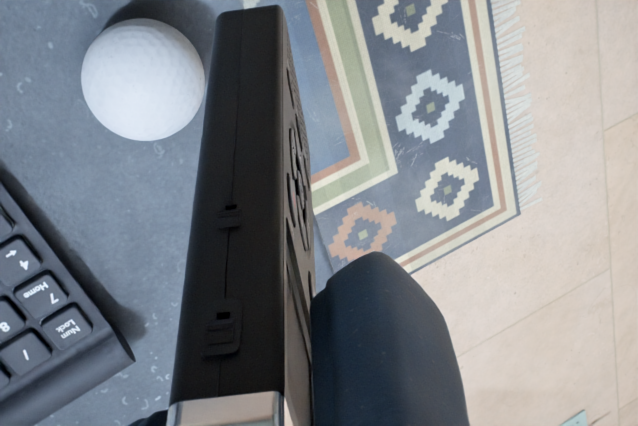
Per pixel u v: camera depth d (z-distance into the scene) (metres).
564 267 1.719
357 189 1.364
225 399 0.082
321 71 1.225
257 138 0.114
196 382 0.084
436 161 1.412
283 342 0.088
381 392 0.078
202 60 0.307
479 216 1.524
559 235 1.662
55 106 0.290
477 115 1.403
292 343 0.107
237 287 0.093
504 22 1.341
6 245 0.294
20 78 0.280
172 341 0.364
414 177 1.407
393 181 1.391
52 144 0.297
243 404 0.081
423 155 1.393
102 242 0.325
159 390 0.374
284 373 0.085
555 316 1.787
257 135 0.115
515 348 1.778
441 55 1.309
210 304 0.092
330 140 1.292
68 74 0.287
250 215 0.102
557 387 1.924
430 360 0.088
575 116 1.518
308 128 1.263
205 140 0.116
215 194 0.106
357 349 0.085
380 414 0.075
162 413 0.113
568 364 1.899
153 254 0.338
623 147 1.620
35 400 0.323
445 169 1.430
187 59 0.267
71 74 0.287
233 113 0.120
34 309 0.309
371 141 1.329
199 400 0.082
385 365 0.082
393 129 1.337
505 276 1.648
